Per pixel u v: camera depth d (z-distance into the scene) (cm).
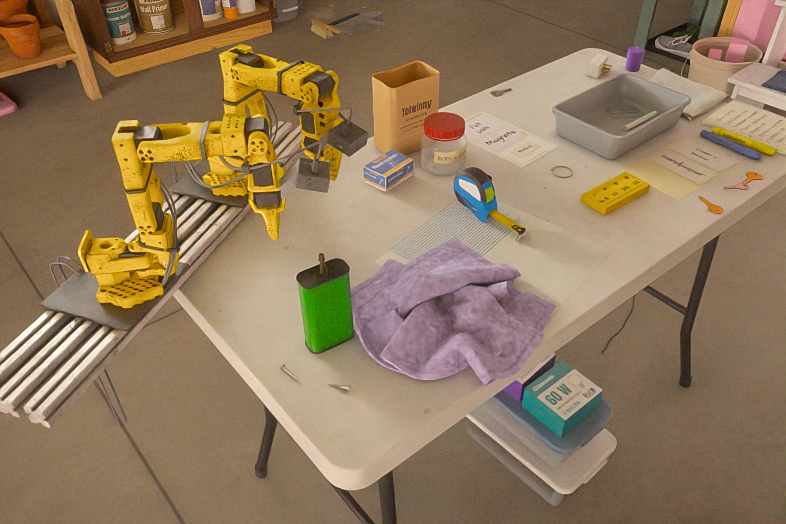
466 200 118.2
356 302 101.7
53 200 252.2
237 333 97.6
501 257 110.1
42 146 281.6
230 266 108.9
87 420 176.7
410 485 161.5
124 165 85.4
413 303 97.3
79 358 90.3
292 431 87.8
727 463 165.9
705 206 120.4
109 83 325.7
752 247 228.5
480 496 159.3
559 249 111.6
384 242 113.4
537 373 151.6
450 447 169.5
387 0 409.1
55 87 322.4
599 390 146.7
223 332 97.8
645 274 108.1
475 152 135.0
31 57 293.9
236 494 160.2
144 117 300.2
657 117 132.8
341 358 93.8
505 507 157.1
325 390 89.6
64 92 318.5
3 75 284.5
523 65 338.5
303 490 160.8
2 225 240.7
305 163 88.4
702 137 138.5
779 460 166.5
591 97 143.5
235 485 162.0
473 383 90.3
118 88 321.7
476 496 159.3
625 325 201.2
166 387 184.7
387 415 86.5
